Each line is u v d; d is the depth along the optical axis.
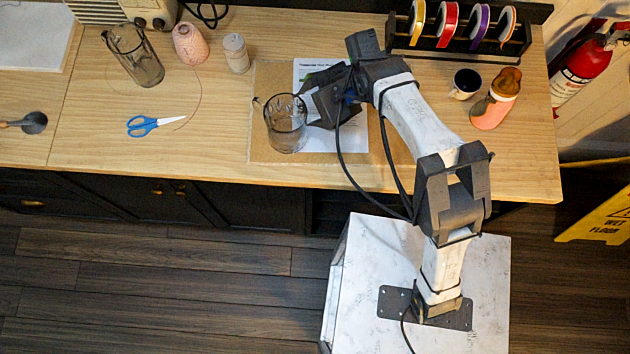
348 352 0.862
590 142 1.774
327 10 1.092
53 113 1.005
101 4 0.978
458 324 0.869
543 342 1.709
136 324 1.728
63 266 1.799
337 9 1.086
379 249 0.926
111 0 0.961
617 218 1.629
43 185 1.250
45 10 1.074
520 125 0.998
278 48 1.060
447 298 0.737
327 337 1.576
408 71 0.671
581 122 1.621
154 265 1.802
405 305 0.881
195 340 1.711
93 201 1.413
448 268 0.662
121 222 1.858
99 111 1.006
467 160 0.549
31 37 1.049
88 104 1.012
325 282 1.782
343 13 1.093
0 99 1.016
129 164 0.966
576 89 1.170
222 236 1.840
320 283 1.781
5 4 1.081
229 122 0.998
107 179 1.163
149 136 0.987
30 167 0.985
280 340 1.712
